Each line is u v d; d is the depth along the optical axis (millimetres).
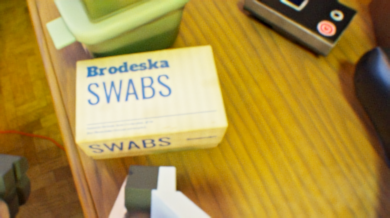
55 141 982
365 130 211
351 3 258
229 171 213
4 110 1058
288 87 233
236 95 235
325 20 225
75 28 194
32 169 958
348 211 191
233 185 209
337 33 219
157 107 193
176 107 191
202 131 187
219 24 264
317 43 226
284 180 205
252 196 204
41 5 299
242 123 226
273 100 230
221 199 206
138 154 223
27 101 1060
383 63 188
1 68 1135
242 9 268
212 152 220
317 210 195
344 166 203
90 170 225
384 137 194
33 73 1105
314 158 209
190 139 198
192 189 211
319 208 195
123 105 196
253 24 260
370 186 196
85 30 192
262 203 201
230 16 266
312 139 214
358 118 216
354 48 239
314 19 226
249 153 216
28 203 915
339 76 231
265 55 246
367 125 213
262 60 245
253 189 206
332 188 199
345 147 209
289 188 203
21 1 1268
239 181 209
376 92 190
